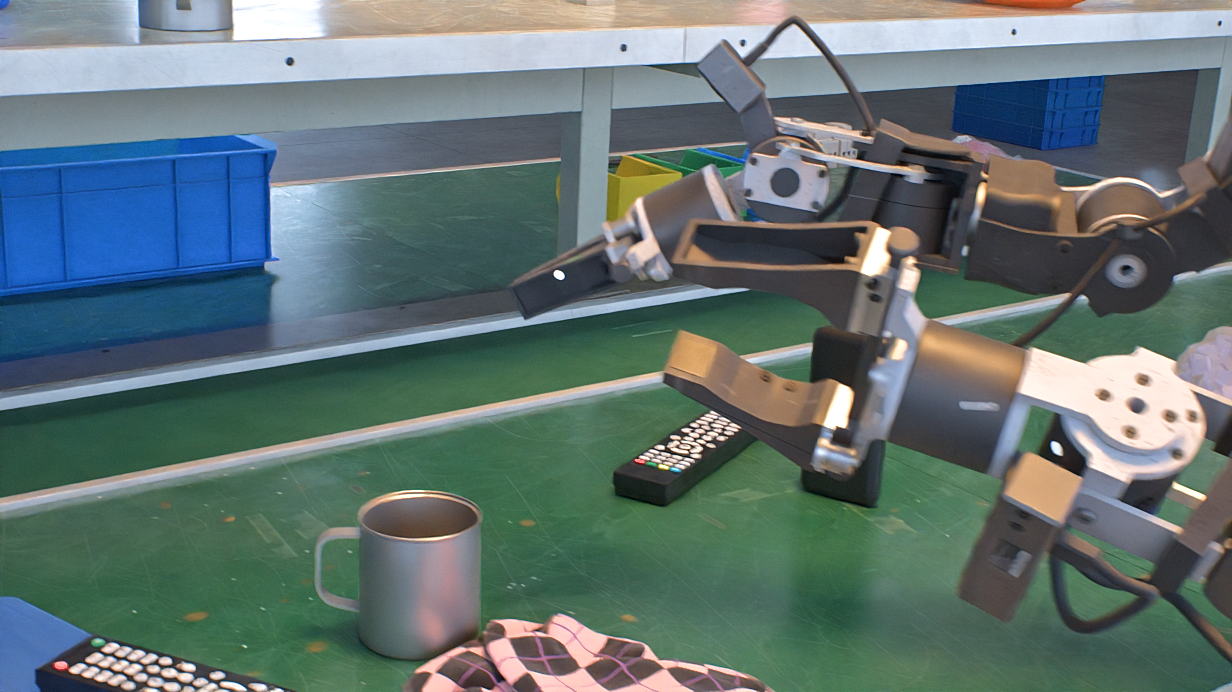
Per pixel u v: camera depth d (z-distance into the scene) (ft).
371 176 8.114
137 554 3.783
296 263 6.418
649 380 5.170
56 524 3.923
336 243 6.764
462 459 4.463
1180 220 3.120
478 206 7.583
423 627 3.334
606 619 3.576
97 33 4.284
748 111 3.318
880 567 3.908
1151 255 3.136
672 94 6.022
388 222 7.180
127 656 3.152
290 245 6.694
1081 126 24.877
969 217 3.251
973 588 2.182
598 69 5.785
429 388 5.028
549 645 3.296
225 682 3.068
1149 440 2.077
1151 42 7.710
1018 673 3.425
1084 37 6.312
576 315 5.870
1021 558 2.059
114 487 4.148
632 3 5.862
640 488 4.217
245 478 4.258
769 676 3.362
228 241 6.220
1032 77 7.249
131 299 5.820
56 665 3.098
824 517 4.189
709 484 4.371
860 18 5.717
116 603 3.539
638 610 3.626
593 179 5.905
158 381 4.945
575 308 5.862
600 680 3.196
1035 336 3.179
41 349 5.220
